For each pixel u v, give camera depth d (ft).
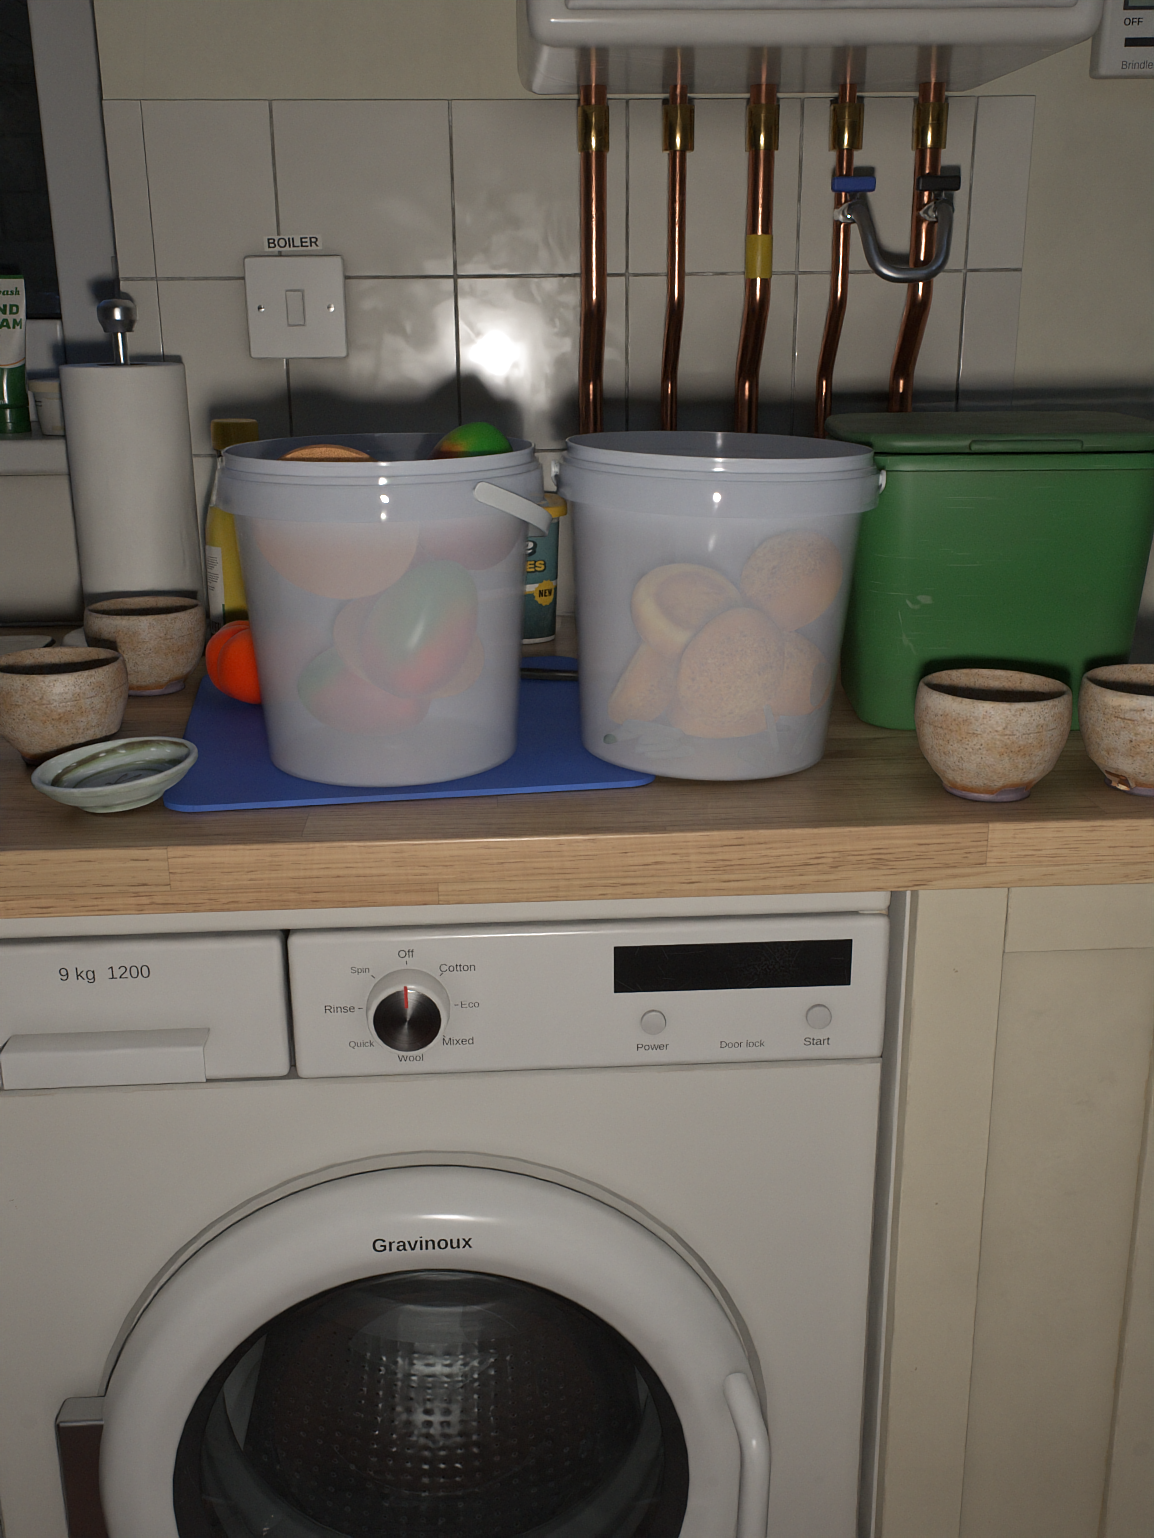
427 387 4.496
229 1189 3.222
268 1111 3.174
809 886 2.844
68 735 3.166
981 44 3.496
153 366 4.024
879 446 3.201
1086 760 3.200
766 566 3.218
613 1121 3.226
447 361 4.478
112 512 4.088
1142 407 4.654
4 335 4.608
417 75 4.270
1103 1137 3.220
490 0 4.226
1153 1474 3.452
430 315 4.437
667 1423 3.346
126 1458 3.224
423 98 4.288
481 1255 3.124
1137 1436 3.419
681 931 3.093
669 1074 3.201
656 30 3.408
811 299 4.483
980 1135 3.172
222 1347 3.167
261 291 4.361
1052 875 2.865
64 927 3.023
